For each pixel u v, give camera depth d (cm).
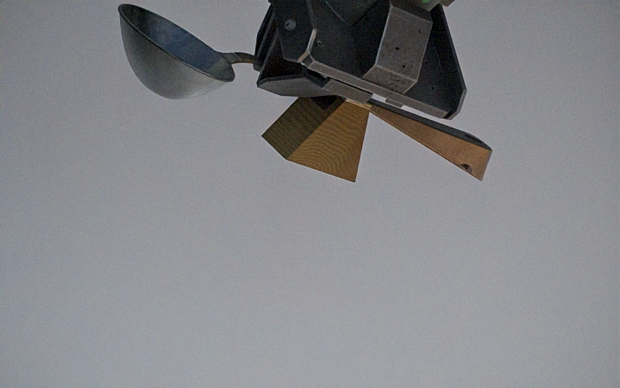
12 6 125.6
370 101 83.2
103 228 116.3
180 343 112.1
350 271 115.5
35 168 118.5
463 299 114.8
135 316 113.0
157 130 120.6
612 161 121.0
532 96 123.5
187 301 113.7
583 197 119.3
